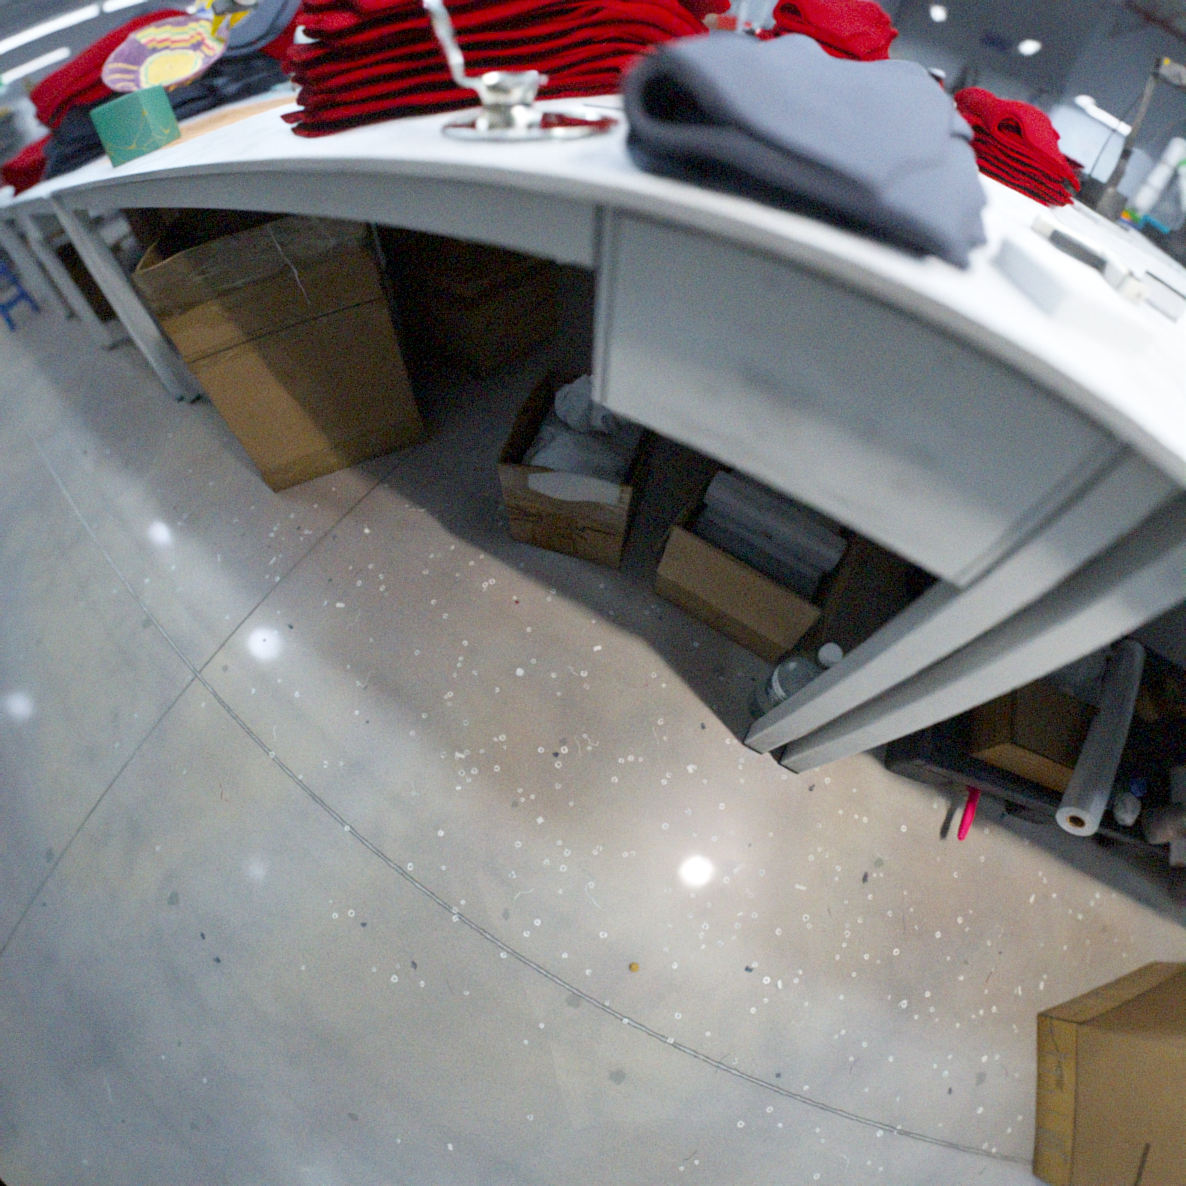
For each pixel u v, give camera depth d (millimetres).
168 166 429
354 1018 651
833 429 336
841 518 396
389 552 1158
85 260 910
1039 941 719
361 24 335
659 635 1081
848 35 639
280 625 1040
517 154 290
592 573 1154
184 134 675
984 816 876
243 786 847
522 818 871
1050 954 700
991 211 385
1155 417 179
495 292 1294
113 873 704
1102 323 209
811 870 832
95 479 1265
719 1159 546
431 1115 572
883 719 596
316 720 936
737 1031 677
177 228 797
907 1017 670
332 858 799
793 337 298
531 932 764
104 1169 354
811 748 801
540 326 1565
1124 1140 309
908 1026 660
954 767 799
